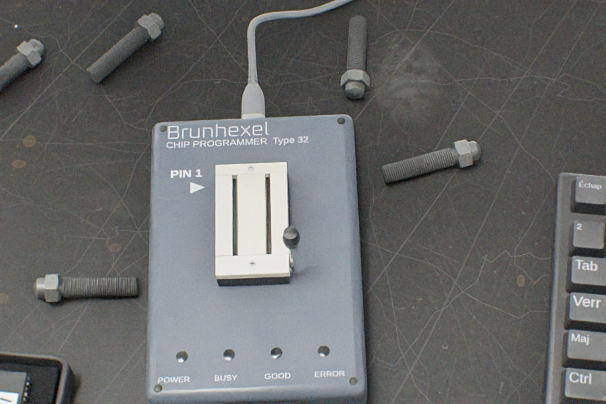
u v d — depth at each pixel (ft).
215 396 2.158
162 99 2.514
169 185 2.327
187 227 2.290
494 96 2.494
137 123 2.493
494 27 2.562
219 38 2.571
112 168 2.452
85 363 2.285
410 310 2.310
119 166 2.454
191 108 2.503
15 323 2.322
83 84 2.535
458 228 2.376
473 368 2.259
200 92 2.518
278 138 2.361
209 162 2.344
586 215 2.335
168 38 2.575
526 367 2.257
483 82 2.508
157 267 2.258
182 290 2.238
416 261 2.350
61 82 2.538
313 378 2.162
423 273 2.340
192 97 2.514
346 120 2.374
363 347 2.192
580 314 2.228
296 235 2.117
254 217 2.249
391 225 2.383
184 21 2.591
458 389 2.244
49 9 2.614
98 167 2.454
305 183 2.320
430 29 2.565
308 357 2.178
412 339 2.286
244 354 2.184
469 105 2.487
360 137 2.464
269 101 2.505
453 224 2.380
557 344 2.231
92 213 2.412
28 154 2.471
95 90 2.528
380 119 2.480
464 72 2.520
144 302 2.332
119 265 2.365
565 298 2.266
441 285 2.329
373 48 2.550
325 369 2.168
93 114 2.505
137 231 2.394
